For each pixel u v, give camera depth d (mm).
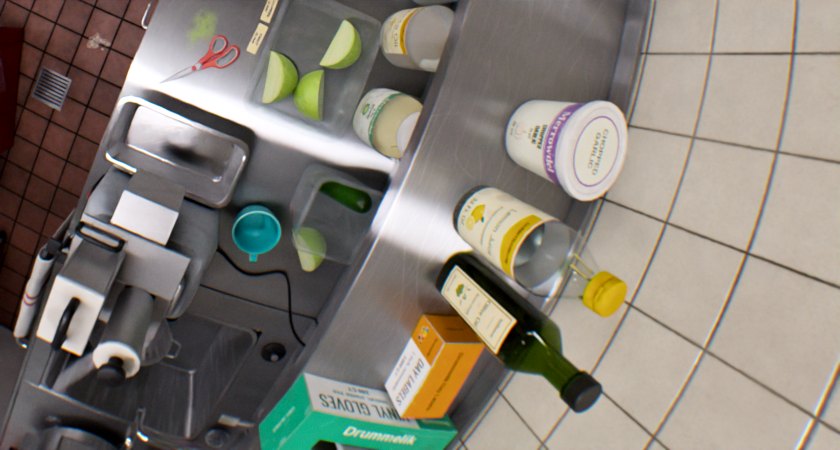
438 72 473
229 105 1004
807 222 143
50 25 1898
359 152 1000
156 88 1003
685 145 310
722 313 180
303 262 953
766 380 113
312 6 1032
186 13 1022
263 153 994
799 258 137
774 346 122
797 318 117
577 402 179
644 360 226
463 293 368
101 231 653
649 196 332
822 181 143
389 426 342
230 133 997
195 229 768
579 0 468
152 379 1115
